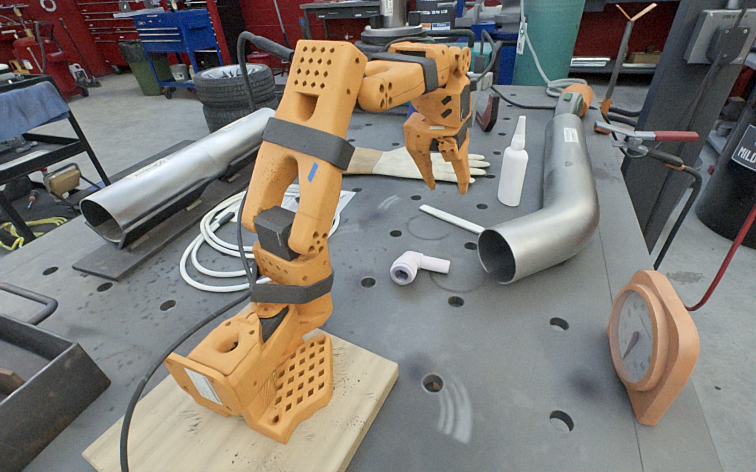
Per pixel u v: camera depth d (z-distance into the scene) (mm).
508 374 311
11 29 4904
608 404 286
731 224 1774
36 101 1584
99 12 5608
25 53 4465
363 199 568
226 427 269
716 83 927
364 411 273
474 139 741
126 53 4589
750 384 1200
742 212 1720
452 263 433
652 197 1134
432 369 319
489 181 593
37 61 4532
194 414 278
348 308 384
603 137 712
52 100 1638
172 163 511
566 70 1194
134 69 4741
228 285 424
